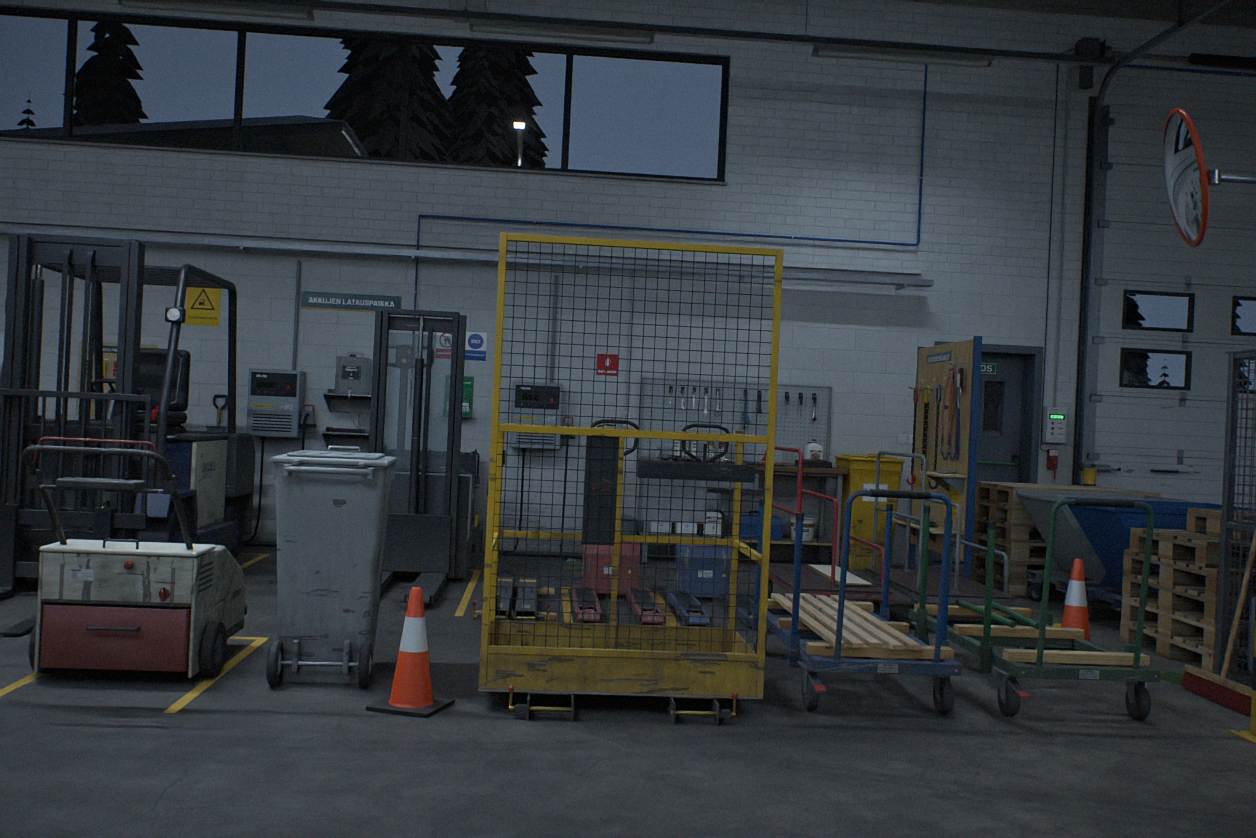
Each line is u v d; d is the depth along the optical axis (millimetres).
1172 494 10953
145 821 3359
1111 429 10909
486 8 9946
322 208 10431
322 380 10428
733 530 5627
